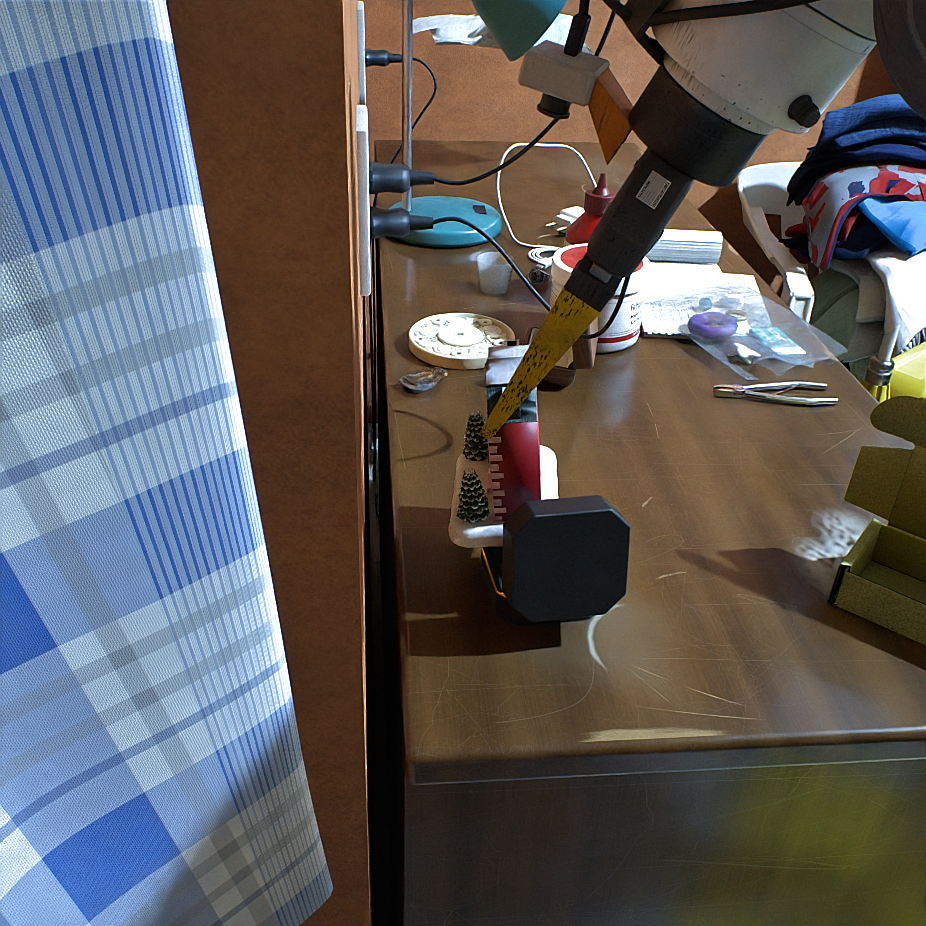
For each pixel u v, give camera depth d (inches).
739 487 27.70
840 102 79.47
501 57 75.14
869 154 66.71
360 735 17.35
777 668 21.51
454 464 28.22
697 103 16.52
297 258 12.29
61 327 7.02
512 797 21.08
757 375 33.83
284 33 10.82
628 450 29.23
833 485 27.97
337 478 14.22
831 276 72.09
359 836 18.96
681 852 22.79
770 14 14.97
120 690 8.87
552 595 21.03
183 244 7.08
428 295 38.91
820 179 68.88
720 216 84.03
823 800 22.16
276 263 12.30
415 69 75.06
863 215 67.59
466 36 51.40
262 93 11.15
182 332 7.45
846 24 14.97
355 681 16.58
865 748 20.12
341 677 16.50
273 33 10.81
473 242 43.67
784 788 21.78
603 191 36.78
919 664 21.77
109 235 6.82
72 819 9.25
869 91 79.18
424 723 19.79
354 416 13.66
